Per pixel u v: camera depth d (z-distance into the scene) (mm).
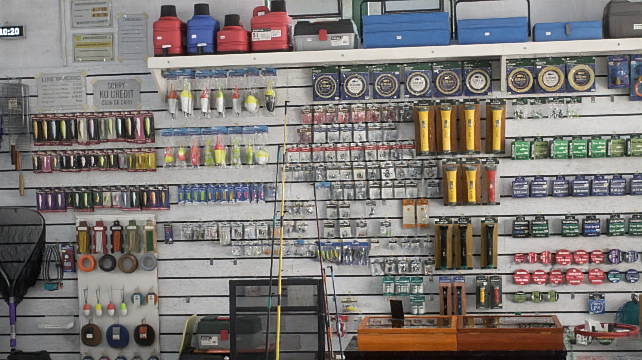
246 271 6343
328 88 6207
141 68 6393
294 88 6276
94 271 6446
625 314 5977
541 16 6100
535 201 6112
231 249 6351
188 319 6194
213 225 6286
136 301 6380
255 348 5364
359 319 6221
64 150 6483
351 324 6269
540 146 6046
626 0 5777
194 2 6361
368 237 6256
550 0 6091
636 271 6021
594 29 5784
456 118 6158
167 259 6417
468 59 6140
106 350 6450
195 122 6359
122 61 6428
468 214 6163
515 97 6111
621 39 5735
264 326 5365
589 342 6010
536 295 6069
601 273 6046
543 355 4458
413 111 6189
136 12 6409
